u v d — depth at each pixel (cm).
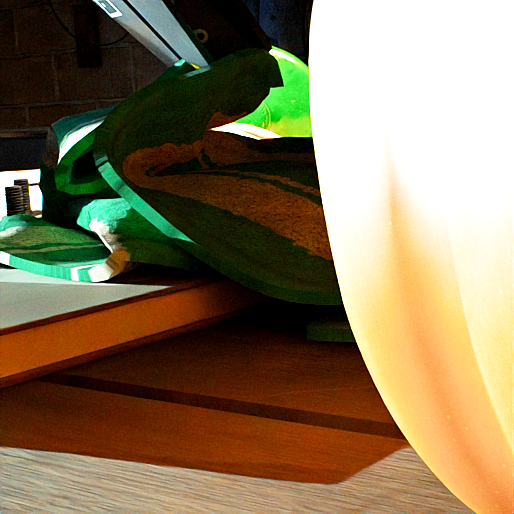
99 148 41.0
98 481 23.6
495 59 12.6
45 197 56.7
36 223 47.2
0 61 498.0
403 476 22.8
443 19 13.8
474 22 12.9
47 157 56.8
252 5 382.6
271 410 28.5
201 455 25.0
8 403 30.3
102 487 23.2
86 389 31.4
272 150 52.0
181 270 40.8
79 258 41.8
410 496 21.7
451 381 15.5
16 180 73.4
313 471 23.5
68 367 33.8
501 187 12.9
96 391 31.1
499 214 13.0
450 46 13.5
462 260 14.1
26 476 24.2
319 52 16.7
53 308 34.6
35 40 482.3
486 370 14.3
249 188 42.3
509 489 15.7
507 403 14.0
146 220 40.7
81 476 24.0
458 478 16.4
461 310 15.1
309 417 27.7
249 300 41.0
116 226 39.7
